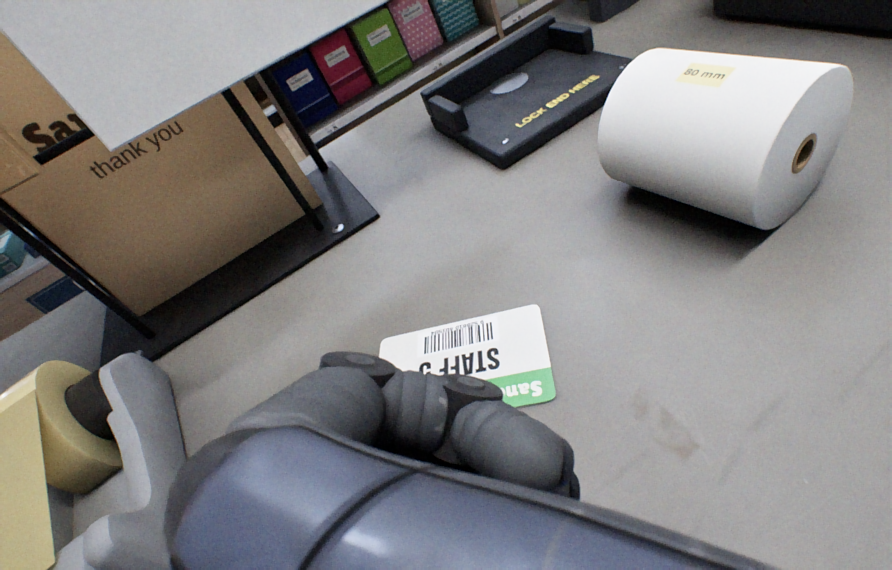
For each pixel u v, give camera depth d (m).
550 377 0.208
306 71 1.669
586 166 0.301
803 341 0.182
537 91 0.365
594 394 0.197
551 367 0.213
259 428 0.054
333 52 1.701
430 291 0.274
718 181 0.200
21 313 1.543
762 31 0.334
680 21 0.385
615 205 0.268
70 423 0.221
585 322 0.223
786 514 0.149
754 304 0.199
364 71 1.769
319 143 1.934
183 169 0.328
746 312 0.198
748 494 0.156
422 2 1.750
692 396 0.183
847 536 0.140
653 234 0.244
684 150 0.207
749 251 0.217
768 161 0.184
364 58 1.751
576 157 0.311
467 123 0.361
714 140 0.196
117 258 0.336
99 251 0.329
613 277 0.235
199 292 0.355
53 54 0.209
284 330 0.296
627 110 0.226
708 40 0.351
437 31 1.813
